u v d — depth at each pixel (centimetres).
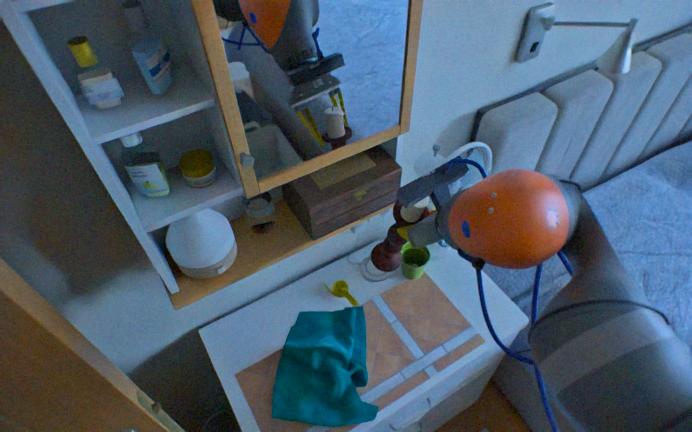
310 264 133.2
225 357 116.7
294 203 98.5
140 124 62.9
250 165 72.4
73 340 53.8
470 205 56.5
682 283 132.1
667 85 151.6
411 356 116.6
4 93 62.7
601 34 134.9
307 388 110.7
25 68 62.0
